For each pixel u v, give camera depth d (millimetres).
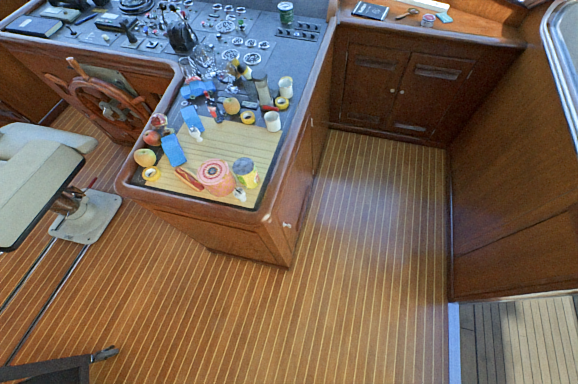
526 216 1085
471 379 1405
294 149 1006
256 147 1008
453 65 1517
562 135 984
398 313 1559
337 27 1476
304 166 1425
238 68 1102
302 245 1753
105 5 1489
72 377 1237
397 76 1665
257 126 1059
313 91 1148
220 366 1424
